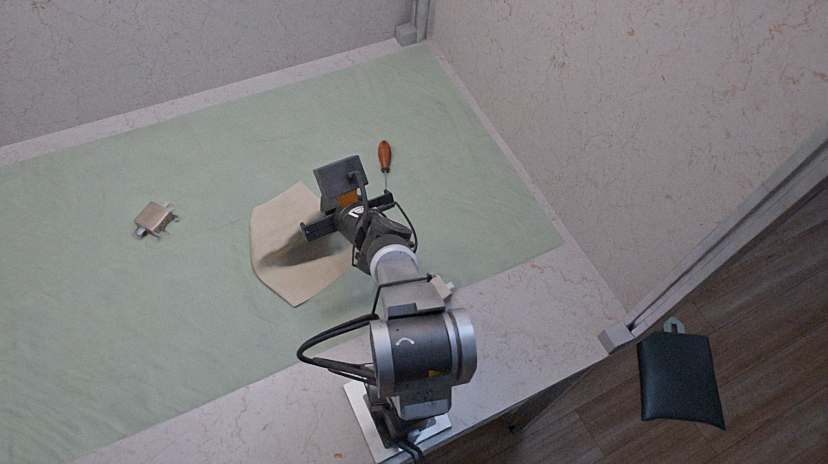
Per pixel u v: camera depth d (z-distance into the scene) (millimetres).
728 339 1896
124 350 923
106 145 1130
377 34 1314
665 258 870
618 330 957
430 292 550
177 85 1179
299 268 1015
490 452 1663
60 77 1051
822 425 1769
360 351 947
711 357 1828
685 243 819
